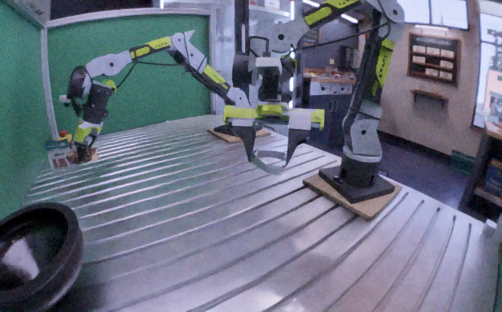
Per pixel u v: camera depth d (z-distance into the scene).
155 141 0.827
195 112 1.212
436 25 2.014
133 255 0.308
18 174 0.404
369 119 0.406
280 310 0.232
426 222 0.352
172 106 1.126
